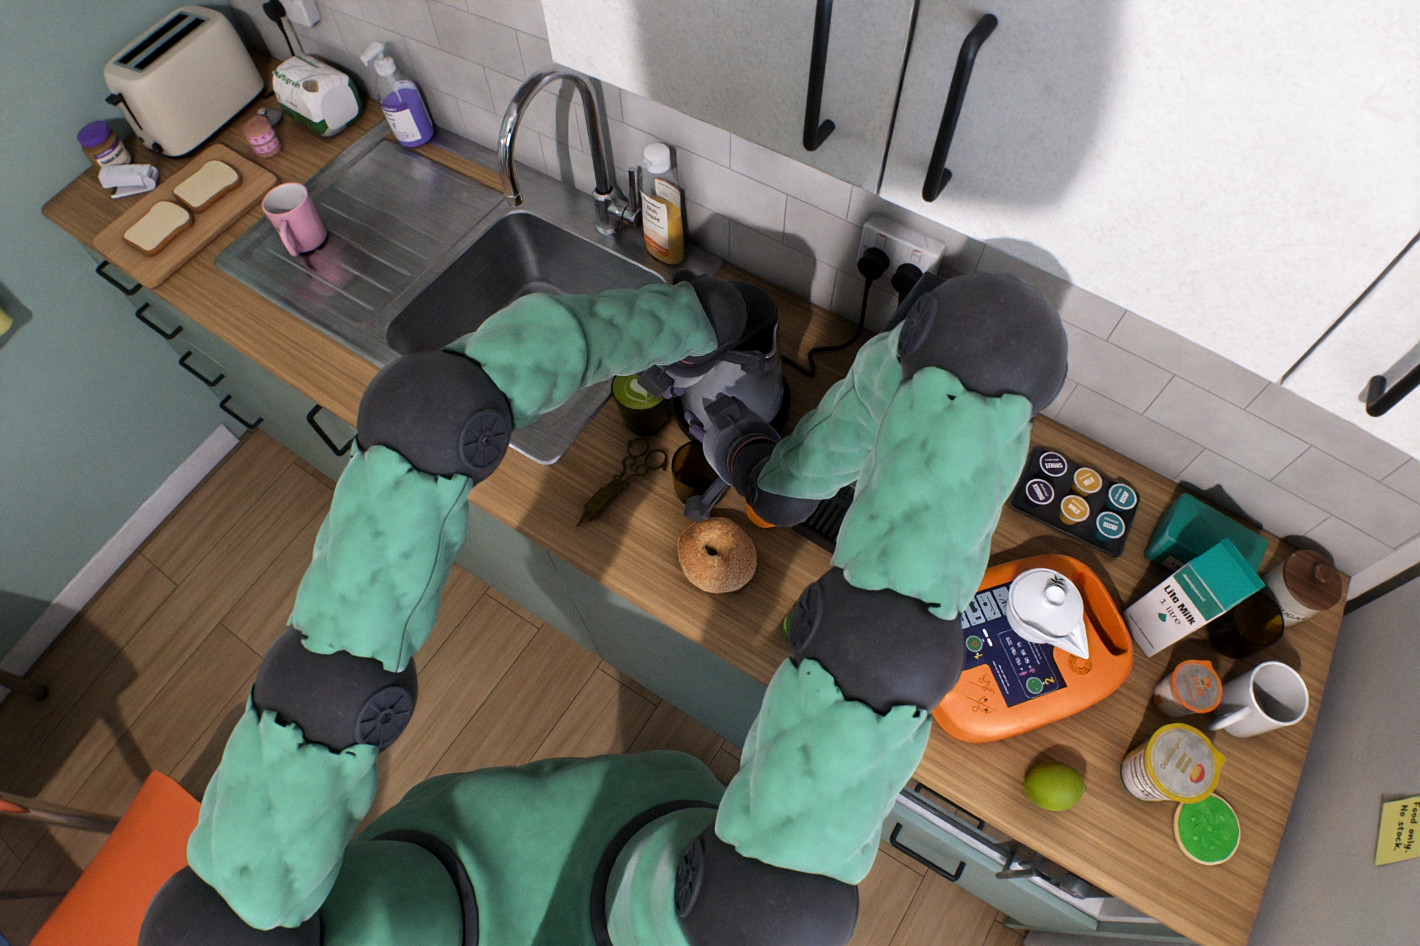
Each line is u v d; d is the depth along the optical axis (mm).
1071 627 938
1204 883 913
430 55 1354
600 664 1937
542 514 1132
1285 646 1056
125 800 1743
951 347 449
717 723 1606
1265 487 1078
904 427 464
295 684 471
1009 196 586
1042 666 975
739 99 655
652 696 1903
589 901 620
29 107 1311
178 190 1403
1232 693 970
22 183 1373
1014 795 964
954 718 954
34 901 1614
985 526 453
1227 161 472
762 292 1048
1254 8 395
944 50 523
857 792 451
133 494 1977
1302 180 452
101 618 1954
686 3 605
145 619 1957
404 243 1380
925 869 1732
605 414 1214
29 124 1328
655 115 1181
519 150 1440
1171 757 885
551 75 1052
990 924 1678
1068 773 919
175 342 1778
